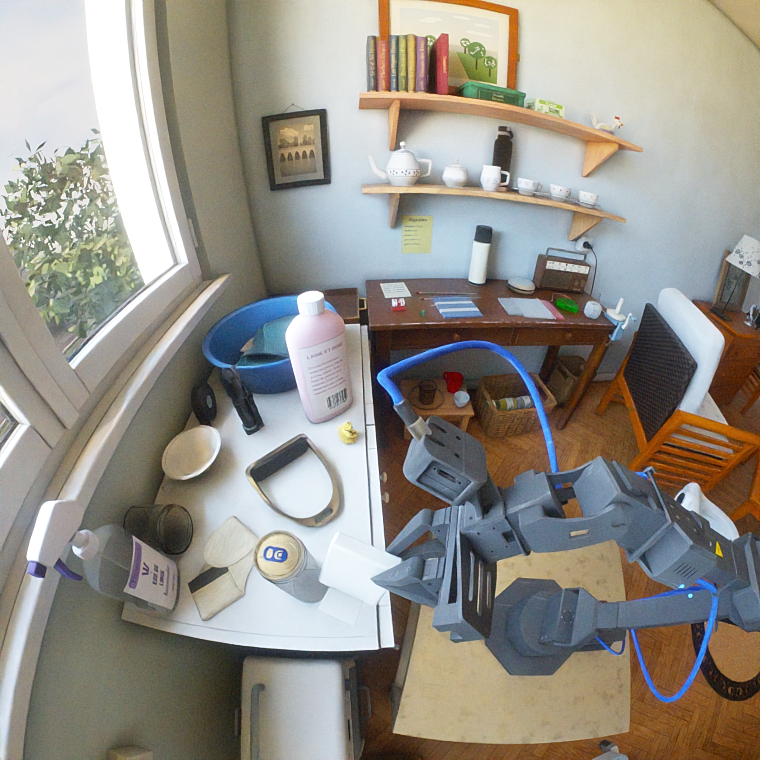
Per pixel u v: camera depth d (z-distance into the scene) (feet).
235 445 1.857
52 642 0.540
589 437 4.861
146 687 0.920
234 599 1.132
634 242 3.801
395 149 3.020
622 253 3.963
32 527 0.693
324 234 3.736
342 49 2.085
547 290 4.067
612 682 1.058
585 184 3.232
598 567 1.685
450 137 2.917
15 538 0.607
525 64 2.152
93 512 1.028
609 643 1.244
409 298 3.709
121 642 0.915
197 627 1.017
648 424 3.341
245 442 1.878
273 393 2.206
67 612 0.684
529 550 0.609
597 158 2.728
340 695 1.359
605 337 3.605
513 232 3.820
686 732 1.084
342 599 0.884
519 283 3.854
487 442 4.913
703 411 3.213
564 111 2.288
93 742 0.420
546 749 1.575
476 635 0.491
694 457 2.929
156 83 1.136
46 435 0.840
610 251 3.955
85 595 0.821
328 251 3.910
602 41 1.682
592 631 0.975
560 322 3.317
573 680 1.143
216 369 2.485
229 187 2.661
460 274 4.276
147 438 1.566
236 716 1.165
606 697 0.995
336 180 3.248
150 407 1.623
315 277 4.160
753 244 2.680
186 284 2.114
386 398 4.102
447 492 0.569
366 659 2.603
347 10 1.721
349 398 2.031
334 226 3.673
